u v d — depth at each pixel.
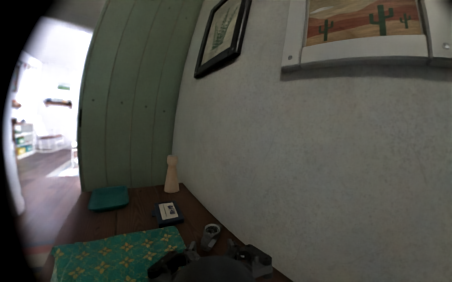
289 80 0.224
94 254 0.136
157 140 0.650
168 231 0.262
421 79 0.093
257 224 0.273
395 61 0.106
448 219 0.072
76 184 1.233
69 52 1.359
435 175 0.088
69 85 2.071
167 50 0.564
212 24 0.438
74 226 0.170
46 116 1.749
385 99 0.127
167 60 0.580
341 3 0.137
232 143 0.331
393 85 0.118
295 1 0.182
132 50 0.442
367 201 0.142
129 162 0.556
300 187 0.211
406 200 0.110
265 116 0.262
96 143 0.424
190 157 0.520
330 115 0.179
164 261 0.110
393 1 0.088
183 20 0.560
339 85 0.167
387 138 0.128
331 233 0.172
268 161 0.256
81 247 0.133
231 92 0.339
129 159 0.554
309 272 0.187
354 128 0.156
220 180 0.367
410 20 0.082
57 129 2.055
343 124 0.166
